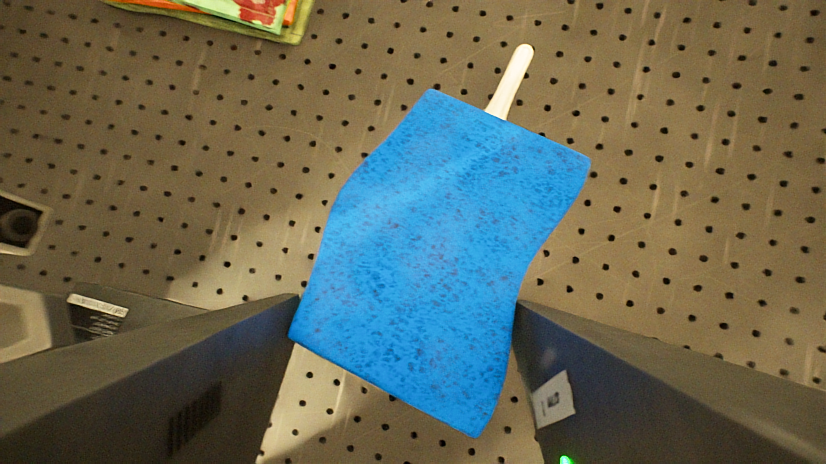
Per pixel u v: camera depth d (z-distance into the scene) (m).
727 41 0.295
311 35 0.323
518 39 0.308
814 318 0.274
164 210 0.321
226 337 0.069
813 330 0.274
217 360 0.066
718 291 0.281
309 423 0.297
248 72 0.325
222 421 0.068
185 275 0.315
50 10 0.346
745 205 0.288
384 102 0.313
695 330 0.280
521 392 0.286
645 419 0.050
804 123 0.285
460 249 0.108
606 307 0.286
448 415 0.096
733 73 0.292
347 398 0.296
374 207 0.111
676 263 0.285
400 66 0.314
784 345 0.274
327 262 0.106
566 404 0.074
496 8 0.312
